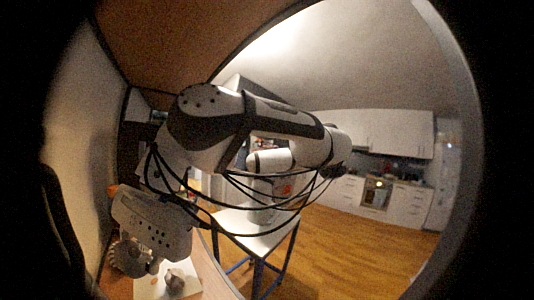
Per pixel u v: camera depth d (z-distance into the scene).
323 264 0.910
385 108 1.818
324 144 0.219
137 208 0.113
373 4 0.304
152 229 0.100
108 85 0.155
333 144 0.243
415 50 0.435
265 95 2.231
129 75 0.219
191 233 0.128
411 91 0.989
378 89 1.349
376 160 2.166
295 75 1.639
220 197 1.810
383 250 0.894
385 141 1.853
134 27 0.076
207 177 1.892
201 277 0.187
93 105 0.111
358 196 1.993
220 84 2.114
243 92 0.145
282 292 0.608
